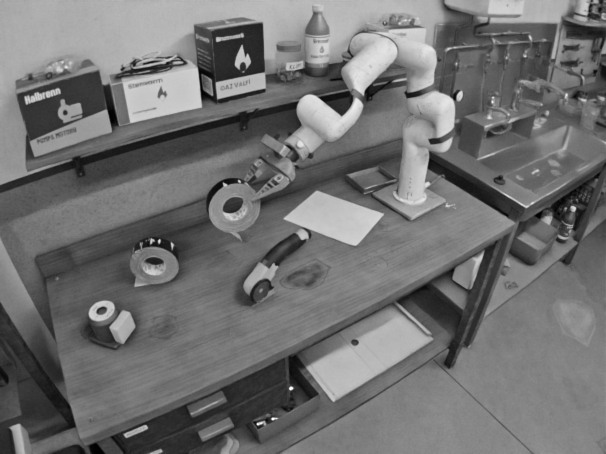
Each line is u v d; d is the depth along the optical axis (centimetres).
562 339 205.2
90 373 93.1
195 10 107.9
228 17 114.2
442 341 190.0
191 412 94.5
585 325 211.8
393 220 145.7
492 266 157.4
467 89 189.4
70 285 117.5
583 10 197.9
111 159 116.4
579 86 262.6
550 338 206.5
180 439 101.7
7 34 83.0
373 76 109.6
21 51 87.2
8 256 110.4
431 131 132.4
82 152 90.5
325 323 108.8
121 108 97.3
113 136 94.4
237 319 109.5
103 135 95.1
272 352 101.1
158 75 97.6
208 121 128.3
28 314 123.1
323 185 164.0
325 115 106.6
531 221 245.0
